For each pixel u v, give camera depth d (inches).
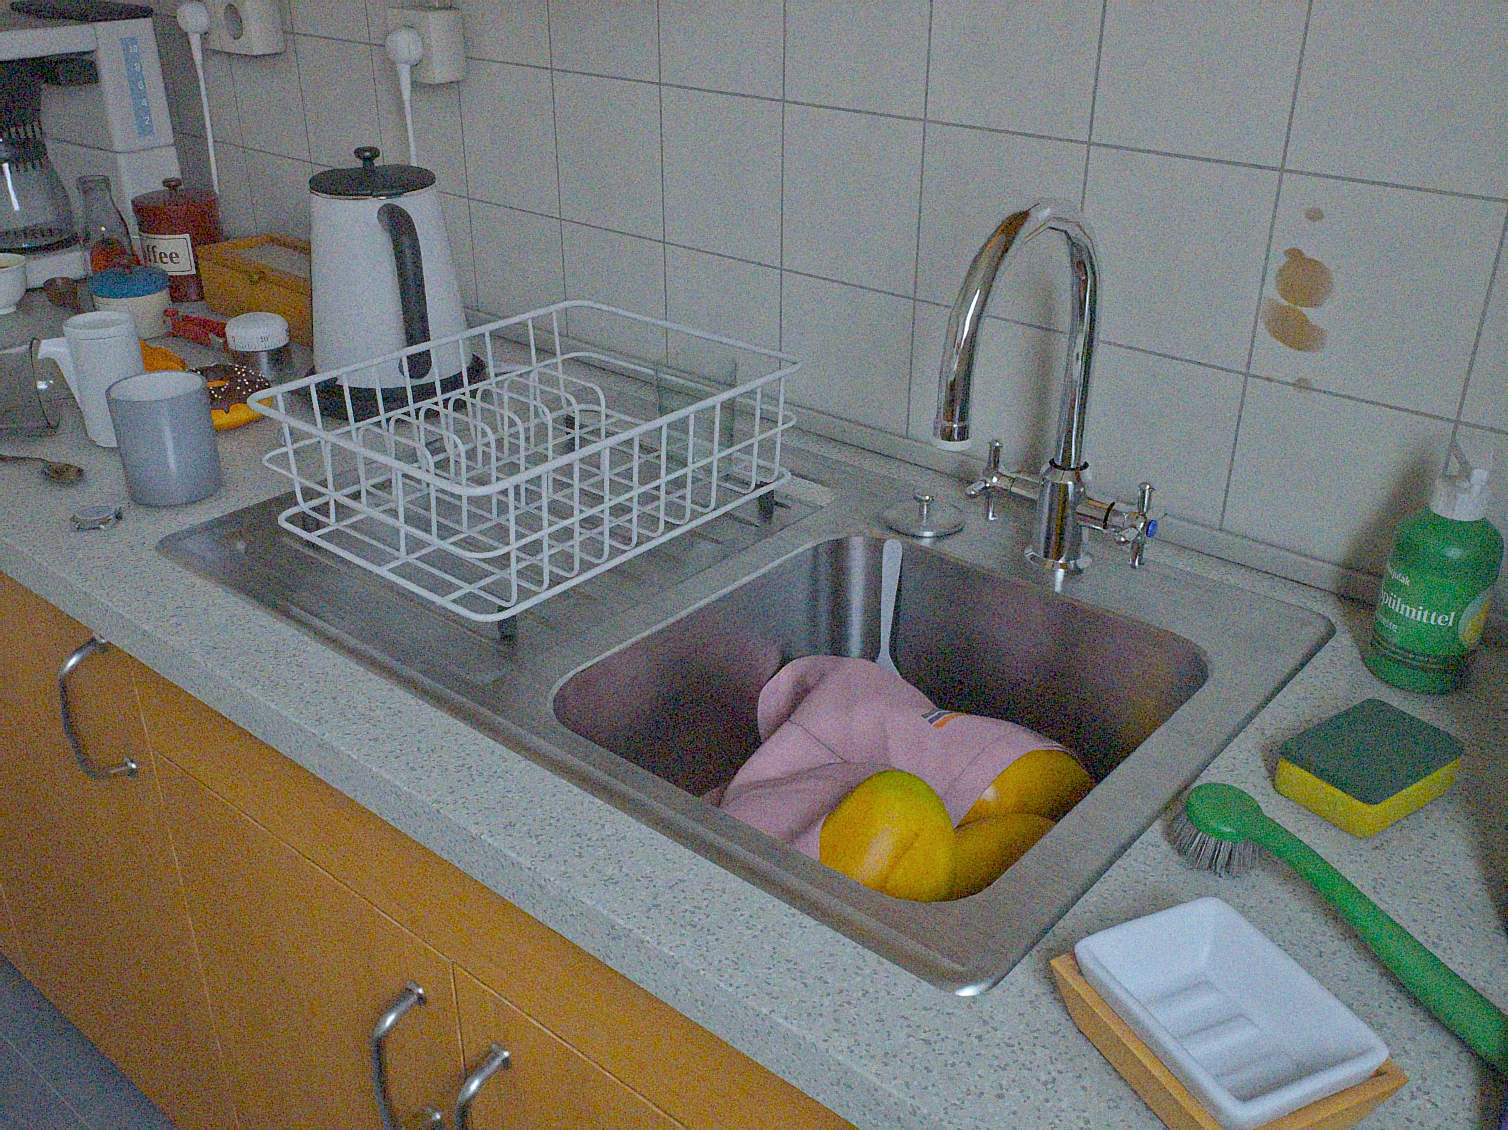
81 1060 72.11
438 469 50.29
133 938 55.70
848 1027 26.40
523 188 59.18
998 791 38.18
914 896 32.71
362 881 40.07
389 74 62.26
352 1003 43.65
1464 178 35.92
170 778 46.99
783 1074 27.09
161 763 47.04
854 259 49.30
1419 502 39.53
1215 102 39.31
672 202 53.96
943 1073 25.42
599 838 31.40
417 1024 41.05
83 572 42.73
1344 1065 23.09
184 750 45.32
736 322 53.98
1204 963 26.57
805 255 50.66
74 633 48.06
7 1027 74.09
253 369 57.44
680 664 40.89
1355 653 38.76
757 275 52.46
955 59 44.05
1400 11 35.53
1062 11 41.26
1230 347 41.53
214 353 61.13
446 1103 41.69
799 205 50.04
